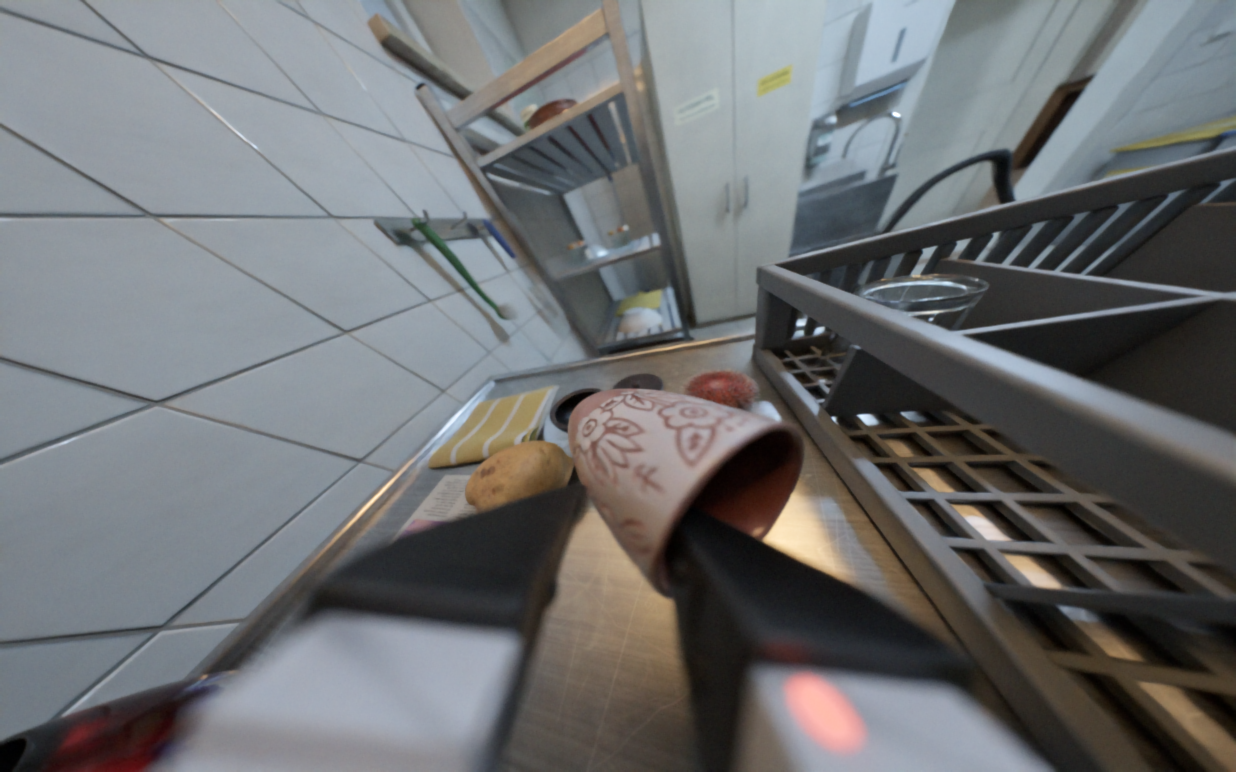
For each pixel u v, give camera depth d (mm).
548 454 190
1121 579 95
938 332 79
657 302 1247
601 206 1692
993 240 1707
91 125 179
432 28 768
